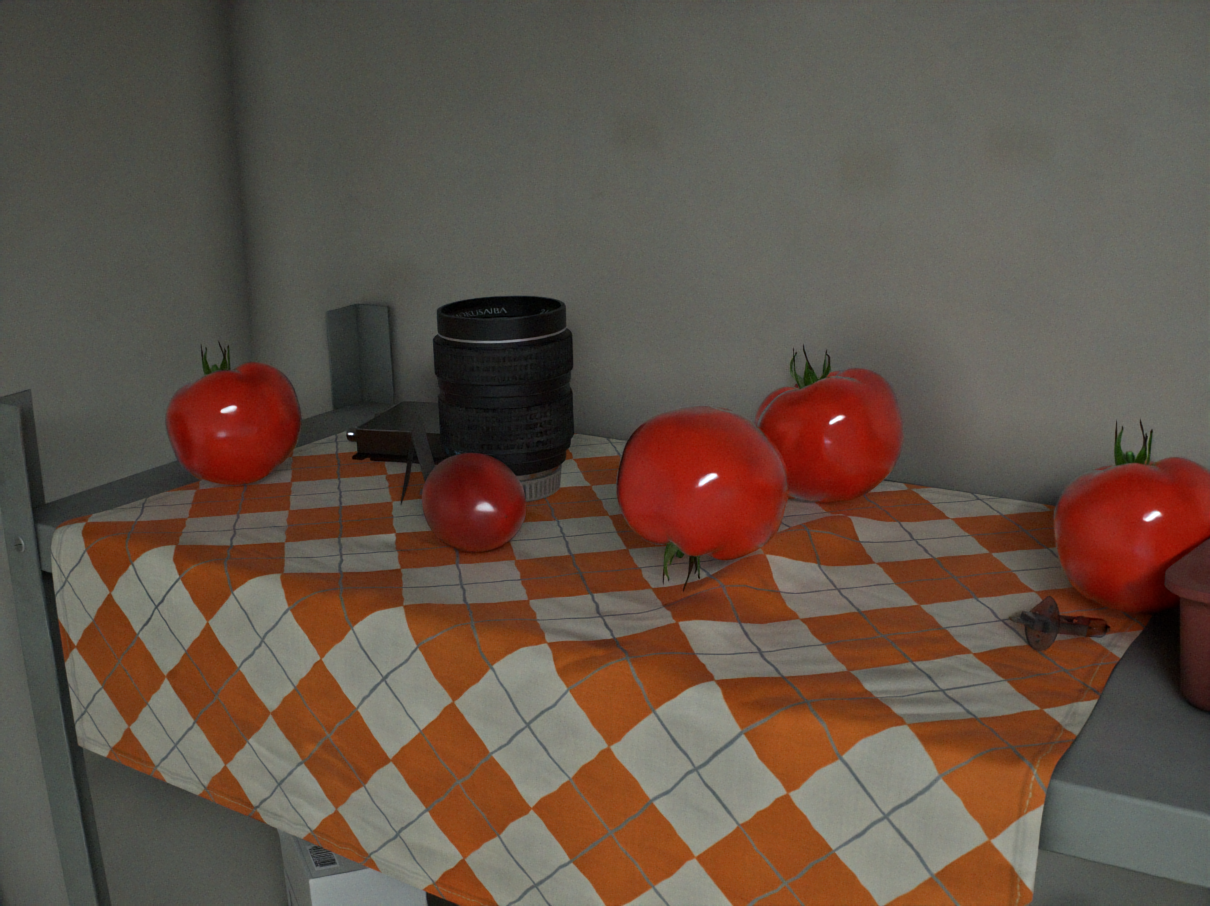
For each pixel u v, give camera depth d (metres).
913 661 0.649
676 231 0.954
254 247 1.173
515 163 1.011
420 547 0.813
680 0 0.911
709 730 0.621
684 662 0.649
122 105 1.063
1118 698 0.605
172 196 1.115
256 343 1.197
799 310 0.919
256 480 0.918
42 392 1.044
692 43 0.914
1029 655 0.649
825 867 0.603
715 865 0.635
